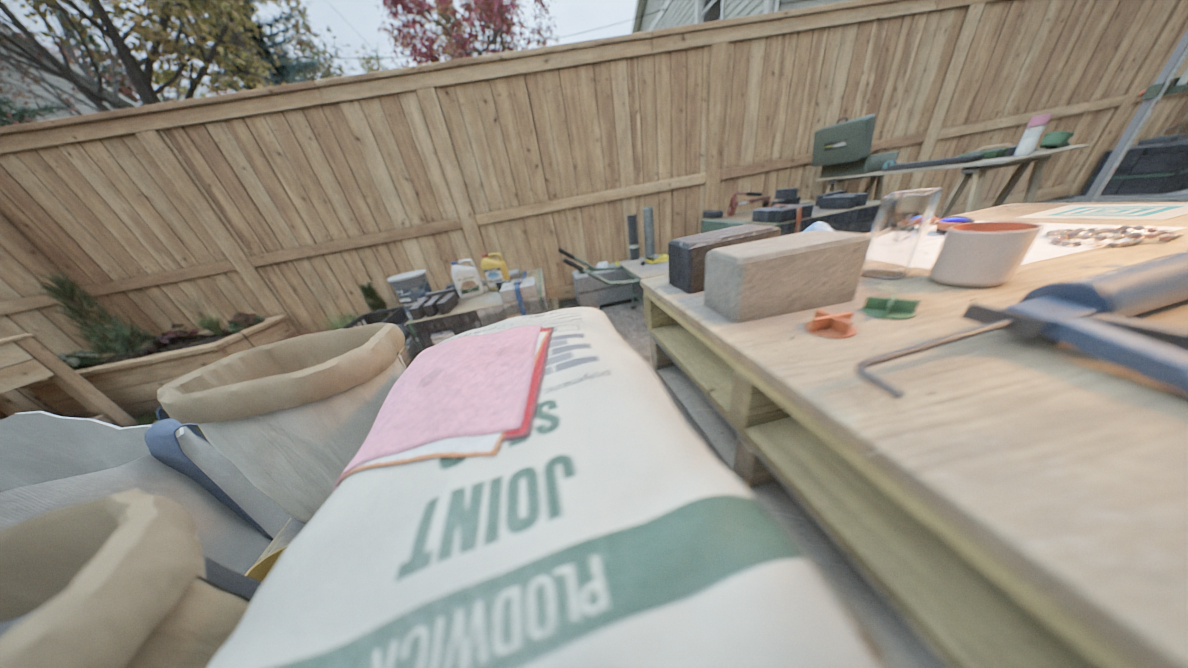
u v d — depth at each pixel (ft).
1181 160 9.377
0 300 6.561
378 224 8.097
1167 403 0.700
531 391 1.035
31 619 0.508
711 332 1.420
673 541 0.551
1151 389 0.740
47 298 7.143
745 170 8.926
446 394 1.084
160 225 7.358
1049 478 0.598
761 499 1.434
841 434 0.821
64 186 6.759
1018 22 8.310
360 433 1.570
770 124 8.503
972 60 8.574
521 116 7.503
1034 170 6.081
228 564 1.856
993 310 0.956
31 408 6.650
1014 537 0.523
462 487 0.707
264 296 8.418
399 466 0.842
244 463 1.561
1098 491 0.564
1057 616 0.487
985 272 1.297
